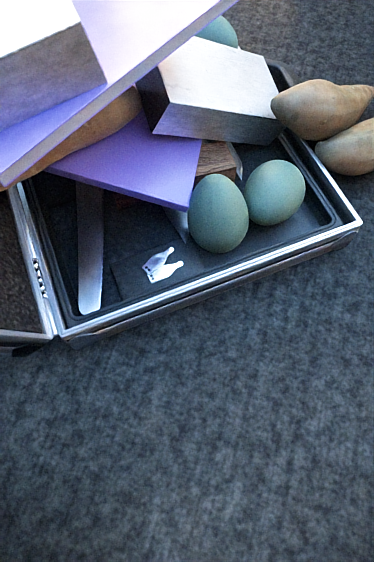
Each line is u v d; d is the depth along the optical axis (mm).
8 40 224
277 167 347
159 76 315
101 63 263
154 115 331
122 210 401
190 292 336
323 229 363
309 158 391
